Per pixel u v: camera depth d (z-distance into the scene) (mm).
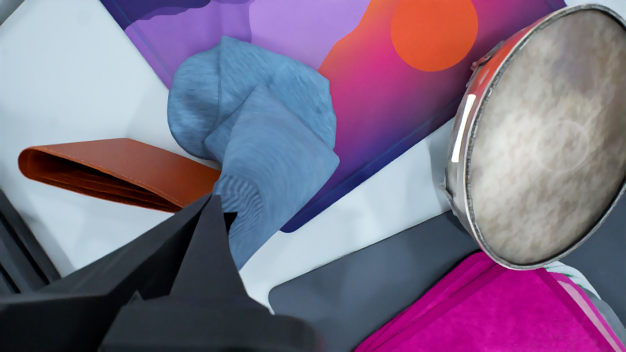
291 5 259
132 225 299
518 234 209
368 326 291
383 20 255
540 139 194
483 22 249
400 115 264
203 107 265
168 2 266
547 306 251
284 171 165
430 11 251
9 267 281
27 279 283
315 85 254
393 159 269
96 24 277
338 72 263
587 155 193
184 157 283
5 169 302
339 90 265
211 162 285
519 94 195
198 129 276
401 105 263
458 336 267
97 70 282
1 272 284
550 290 253
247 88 250
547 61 190
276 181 155
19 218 304
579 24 187
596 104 188
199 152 282
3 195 302
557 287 253
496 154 202
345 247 286
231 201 118
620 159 195
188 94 266
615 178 197
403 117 264
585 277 270
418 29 254
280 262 293
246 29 264
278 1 259
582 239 206
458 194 223
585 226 205
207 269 79
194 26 267
